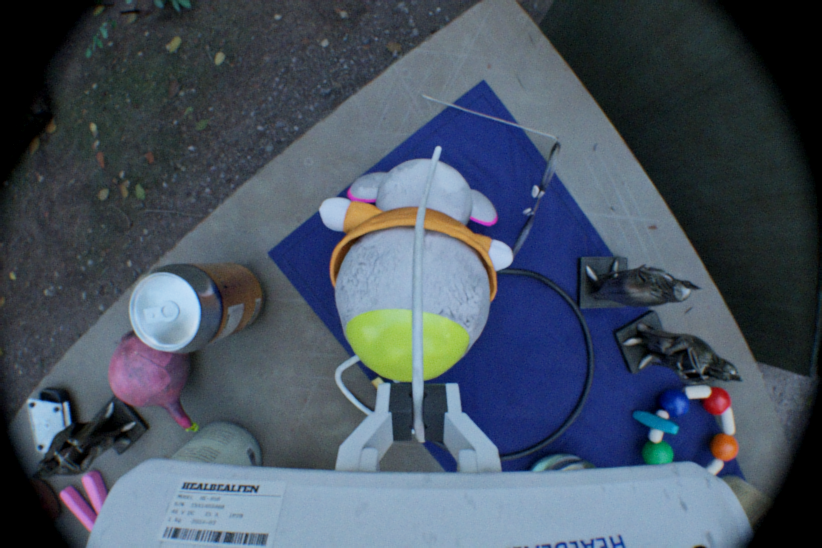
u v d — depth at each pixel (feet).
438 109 1.174
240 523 0.319
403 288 0.670
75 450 0.967
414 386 0.487
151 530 0.307
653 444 1.183
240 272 1.061
